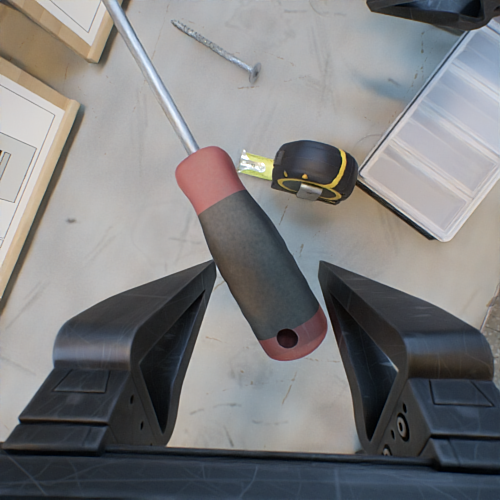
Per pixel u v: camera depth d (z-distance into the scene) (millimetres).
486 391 66
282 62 343
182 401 340
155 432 89
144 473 55
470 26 196
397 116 337
